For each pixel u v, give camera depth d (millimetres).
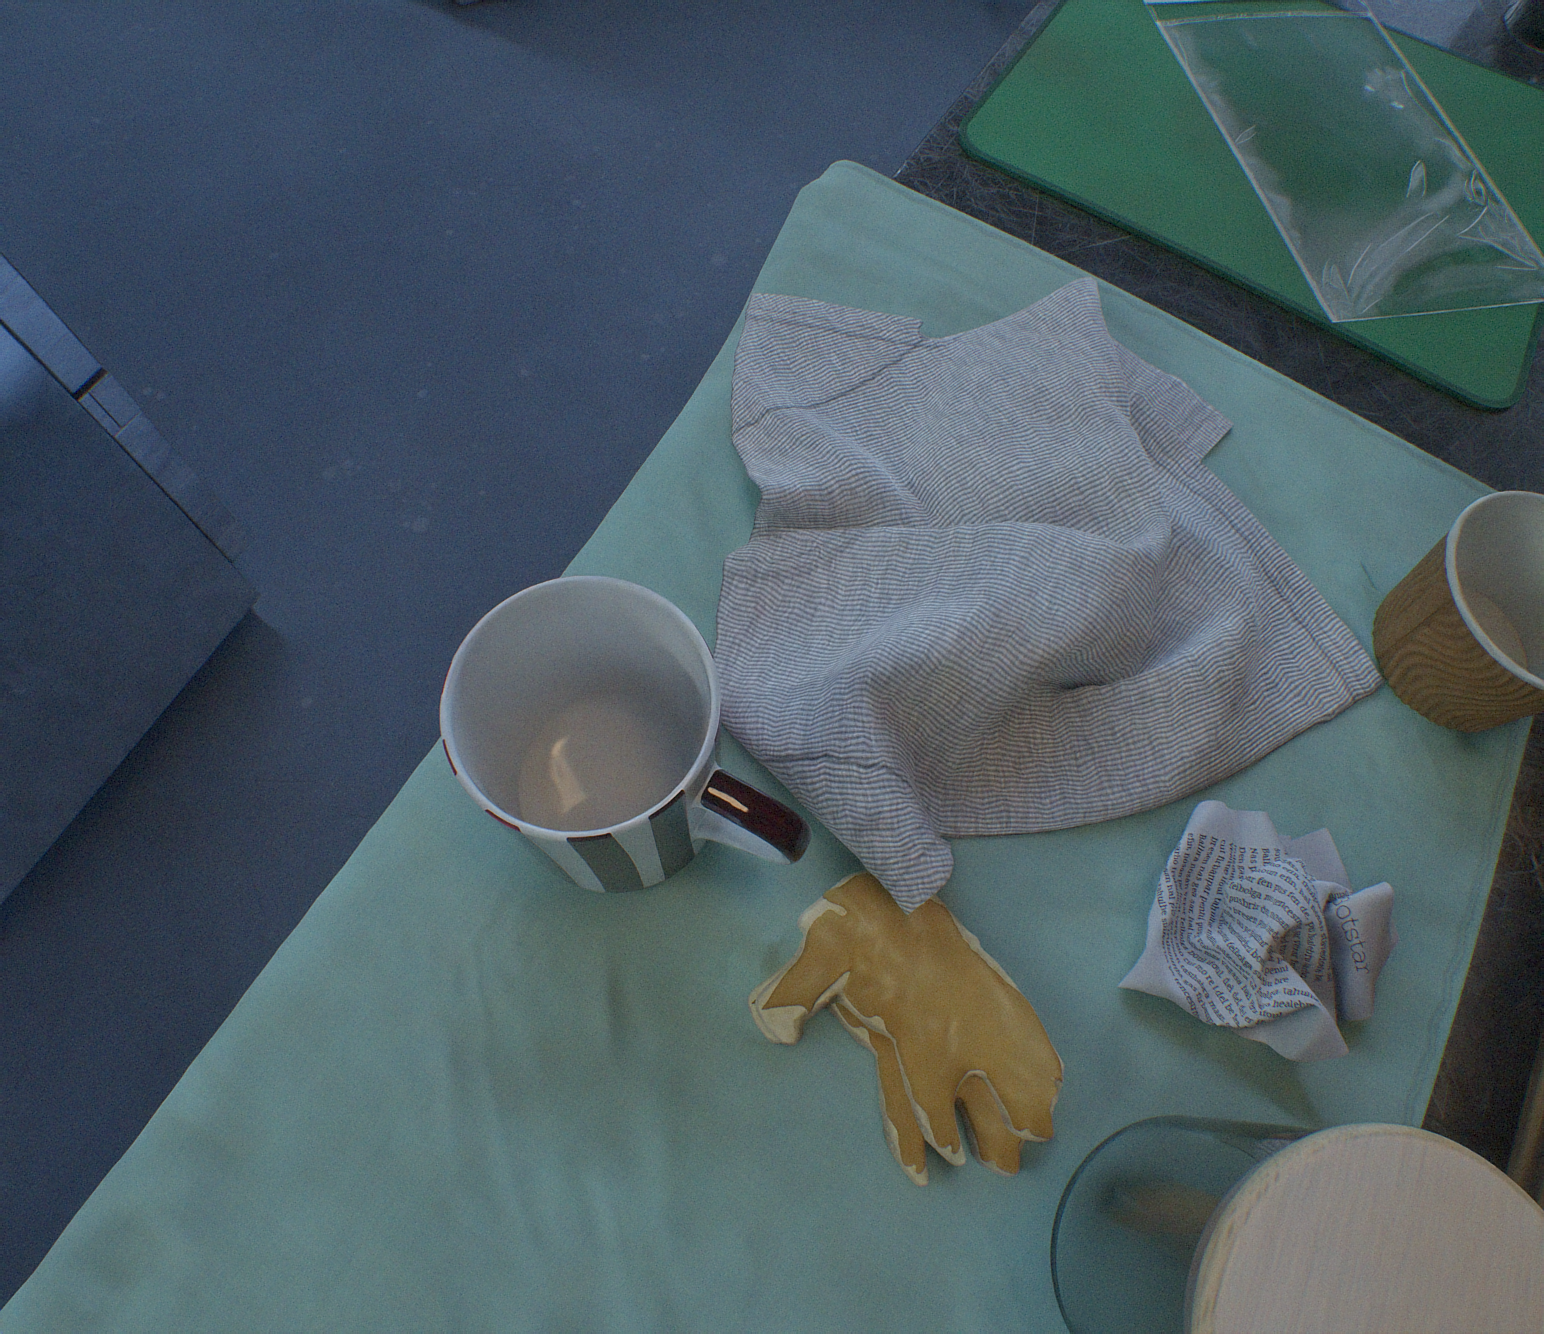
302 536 1425
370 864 358
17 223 1662
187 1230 309
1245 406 462
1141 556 369
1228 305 489
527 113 1802
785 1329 306
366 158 1744
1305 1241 206
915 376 455
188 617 1157
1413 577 388
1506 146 549
